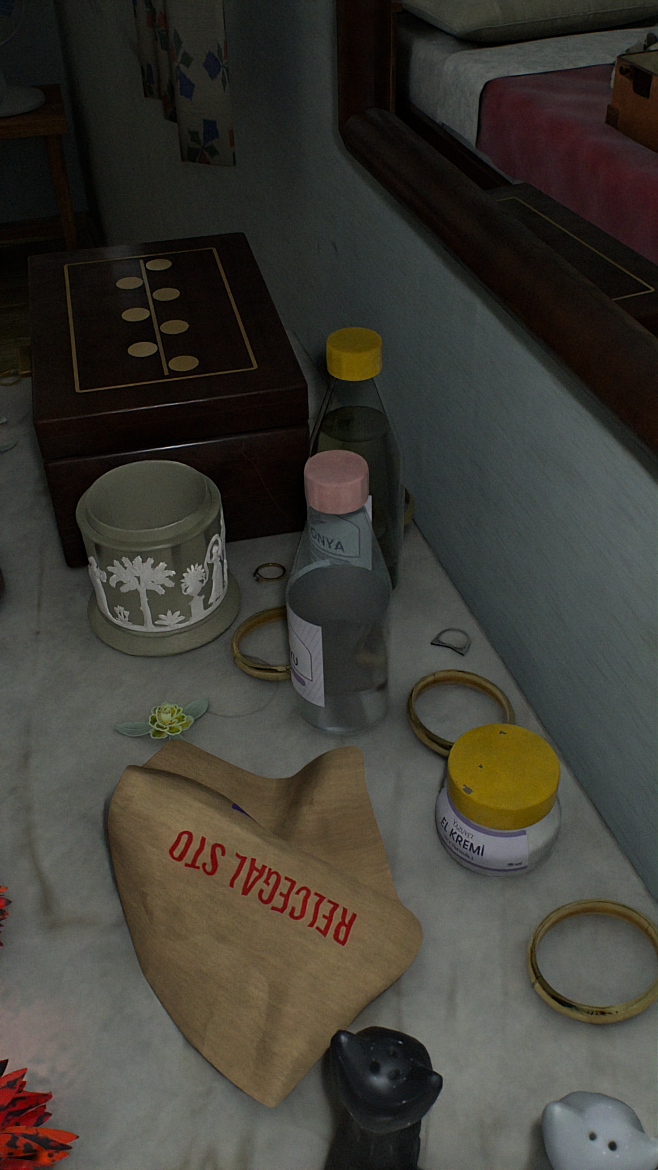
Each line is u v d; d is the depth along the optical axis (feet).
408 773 1.932
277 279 3.481
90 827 1.860
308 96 2.738
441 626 2.222
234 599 2.261
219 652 2.180
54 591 2.336
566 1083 1.508
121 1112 1.492
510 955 1.658
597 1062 1.529
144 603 2.102
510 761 1.725
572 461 1.777
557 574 1.928
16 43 8.992
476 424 2.138
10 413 2.899
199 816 1.559
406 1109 1.159
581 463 1.748
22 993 1.630
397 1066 1.179
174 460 2.277
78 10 7.338
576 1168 1.118
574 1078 1.513
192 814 1.558
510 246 1.628
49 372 2.297
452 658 2.151
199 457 2.286
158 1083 1.522
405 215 2.263
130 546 2.019
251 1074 1.486
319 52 2.578
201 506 2.070
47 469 2.225
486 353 2.016
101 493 2.165
